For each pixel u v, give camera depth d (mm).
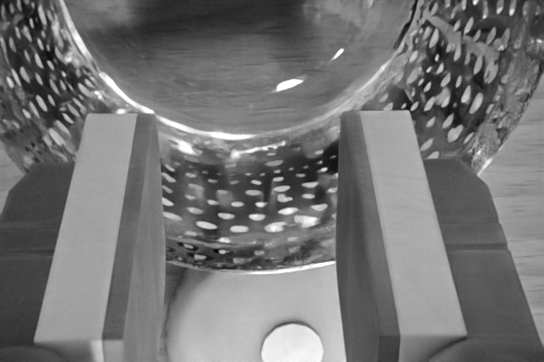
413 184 98
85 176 99
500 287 93
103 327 82
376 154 103
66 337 81
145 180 100
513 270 94
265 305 206
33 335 87
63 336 81
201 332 207
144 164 101
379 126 107
